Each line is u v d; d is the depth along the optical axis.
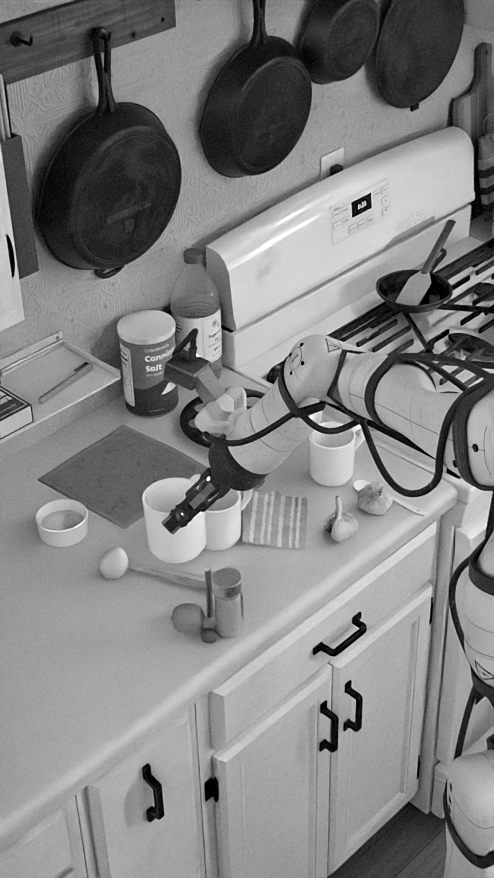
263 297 2.508
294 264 2.543
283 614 1.976
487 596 1.235
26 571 2.067
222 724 1.982
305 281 2.583
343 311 2.705
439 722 2.564
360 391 1.343
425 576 2.283
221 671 1.896
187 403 2.442
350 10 2.416
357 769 2.413
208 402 1.559
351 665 2.212
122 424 2.391
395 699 2.413
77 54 2.046
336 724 2.187
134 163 2.153
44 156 2.104
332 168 2.640
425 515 2.172
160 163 2.199
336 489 2.219
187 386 1.551
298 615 1.992
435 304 2.600
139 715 1.815
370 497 2.143
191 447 2.328
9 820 1.678
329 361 1.418
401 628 2.296
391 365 1.316
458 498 2.237
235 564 2.069
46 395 2.147
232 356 2.521
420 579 2.273
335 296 2.681
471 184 2.892
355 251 2.669
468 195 2.892
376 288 2.656
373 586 2.156
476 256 2.861
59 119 2.096
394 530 2.130
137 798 1.895
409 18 2.577
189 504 1.581
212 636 1.913
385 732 2.439
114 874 1.934
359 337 2.650
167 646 1.924
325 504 2.187
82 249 2.158
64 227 2.118
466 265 2.796
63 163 2.083
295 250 2.532
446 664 2.467
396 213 2.728
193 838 2.064
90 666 1.894
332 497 2.202
